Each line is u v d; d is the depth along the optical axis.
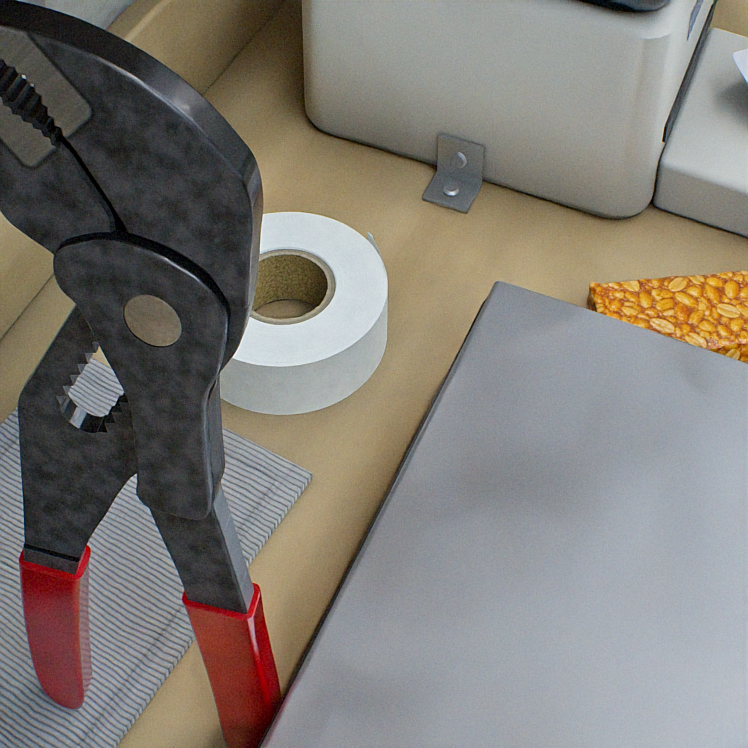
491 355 0.490
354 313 0.540
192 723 0.442
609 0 0.553
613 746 0.381
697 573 0.424
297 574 0.485
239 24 0.703
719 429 0.466
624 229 0.618
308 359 0.523
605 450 0.460
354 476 0.516
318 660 0.402
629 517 0.440
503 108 0.605
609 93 0.575
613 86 0.572
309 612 0.474
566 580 0.422
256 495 0.505
